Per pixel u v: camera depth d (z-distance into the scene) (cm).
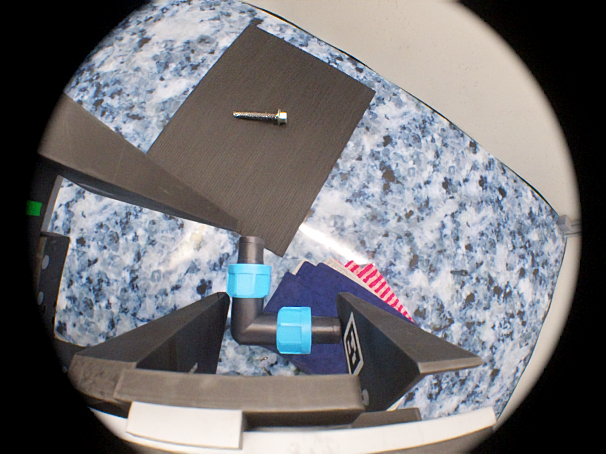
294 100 44.0
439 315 43.9
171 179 8.8
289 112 43.6
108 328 36.3
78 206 37.5
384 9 34.8
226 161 41.3
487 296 45.7
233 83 42.9
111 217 38.1
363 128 45.6
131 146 7.2
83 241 37.1
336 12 39.3
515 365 45.3
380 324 8.8
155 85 41.3
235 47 43.7
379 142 45.8
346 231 43.1
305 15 42.9
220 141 41.5
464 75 37.9
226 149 41.5
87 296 36.3
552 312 46.6
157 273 38.3
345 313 13.0
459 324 44.3
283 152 42.7
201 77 42.6
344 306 13.3
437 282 44.5
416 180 46.0
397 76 45.5
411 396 41.6
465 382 43.3
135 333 7.1
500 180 48.9
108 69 40.3
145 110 40.6
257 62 43.9
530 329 46.6
